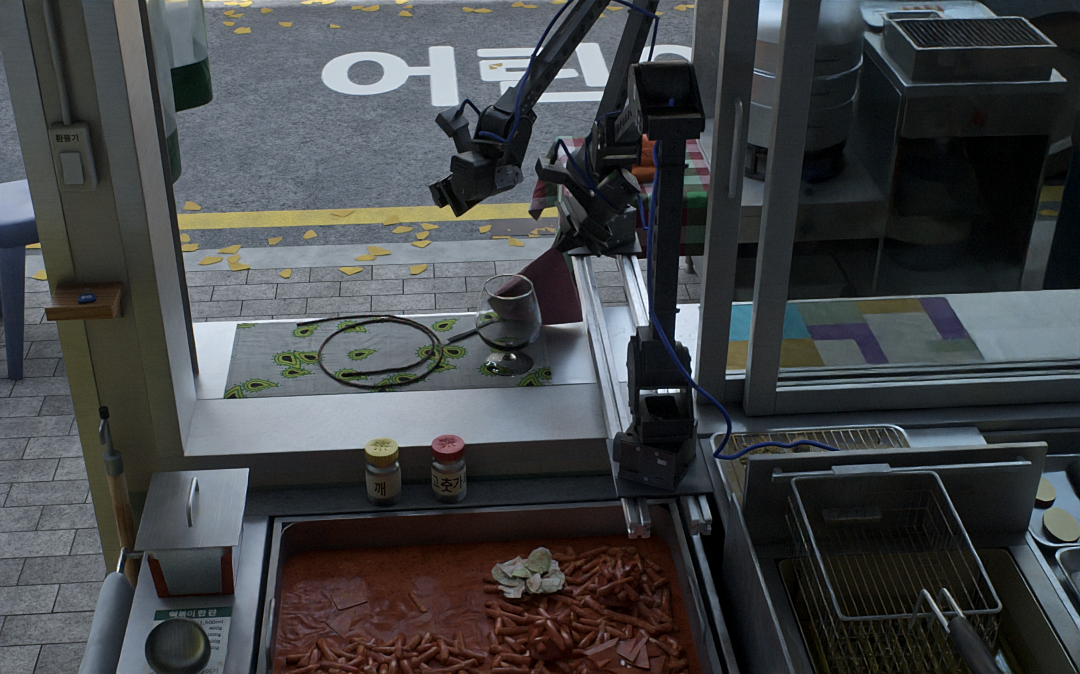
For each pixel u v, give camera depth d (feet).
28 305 14.232
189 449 7.024
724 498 6.756
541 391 7.490
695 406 7.379
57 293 6.334
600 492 7.122
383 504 6.990
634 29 8.219
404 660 6.307
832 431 7.072
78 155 5.989
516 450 7.128
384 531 6.980
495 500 7.060
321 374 7.612
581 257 8.606
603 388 7.337
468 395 7.453
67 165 6.010
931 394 7.322
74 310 6.199
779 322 7.002
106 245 6.339
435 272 14.878
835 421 7.269
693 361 7.755
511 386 7.525
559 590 6.706
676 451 6.464
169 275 6.763
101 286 6.392
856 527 6.523
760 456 6.283
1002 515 6.562
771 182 6.588
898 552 6.302
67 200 6.207
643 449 6.505
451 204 7.916
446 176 7.937
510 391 7.488
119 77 5.927
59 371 13.189
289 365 7.687
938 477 6.224
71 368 6.652
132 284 6.446
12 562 10.869
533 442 7.111
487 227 15.754
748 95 6.488
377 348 7.842
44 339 13.675
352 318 8.128
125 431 6.873
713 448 6.981
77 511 11.409
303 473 7.097
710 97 14.001
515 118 7.554
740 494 6.775
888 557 6.485
